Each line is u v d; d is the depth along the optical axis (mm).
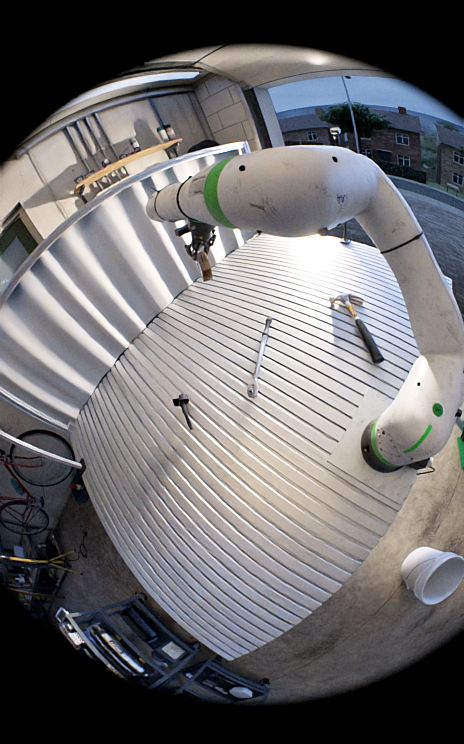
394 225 201
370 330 626
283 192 131
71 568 869
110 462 625
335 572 309
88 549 1033
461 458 804
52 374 628
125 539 449
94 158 477
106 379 869
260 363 654
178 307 979
